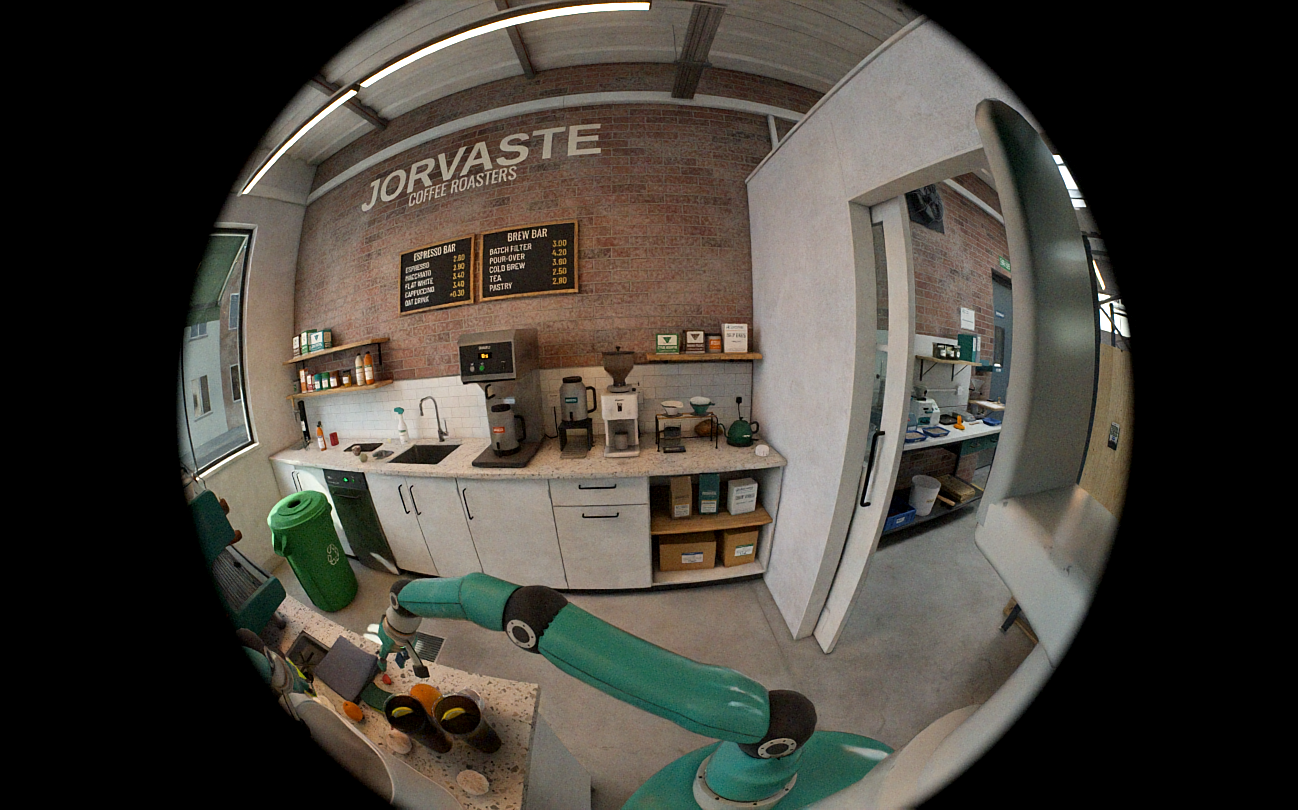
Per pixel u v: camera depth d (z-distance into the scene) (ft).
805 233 4.318
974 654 2.690
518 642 1.005
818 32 2.933
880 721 2.459
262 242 3.286
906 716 2.305
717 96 5.453
